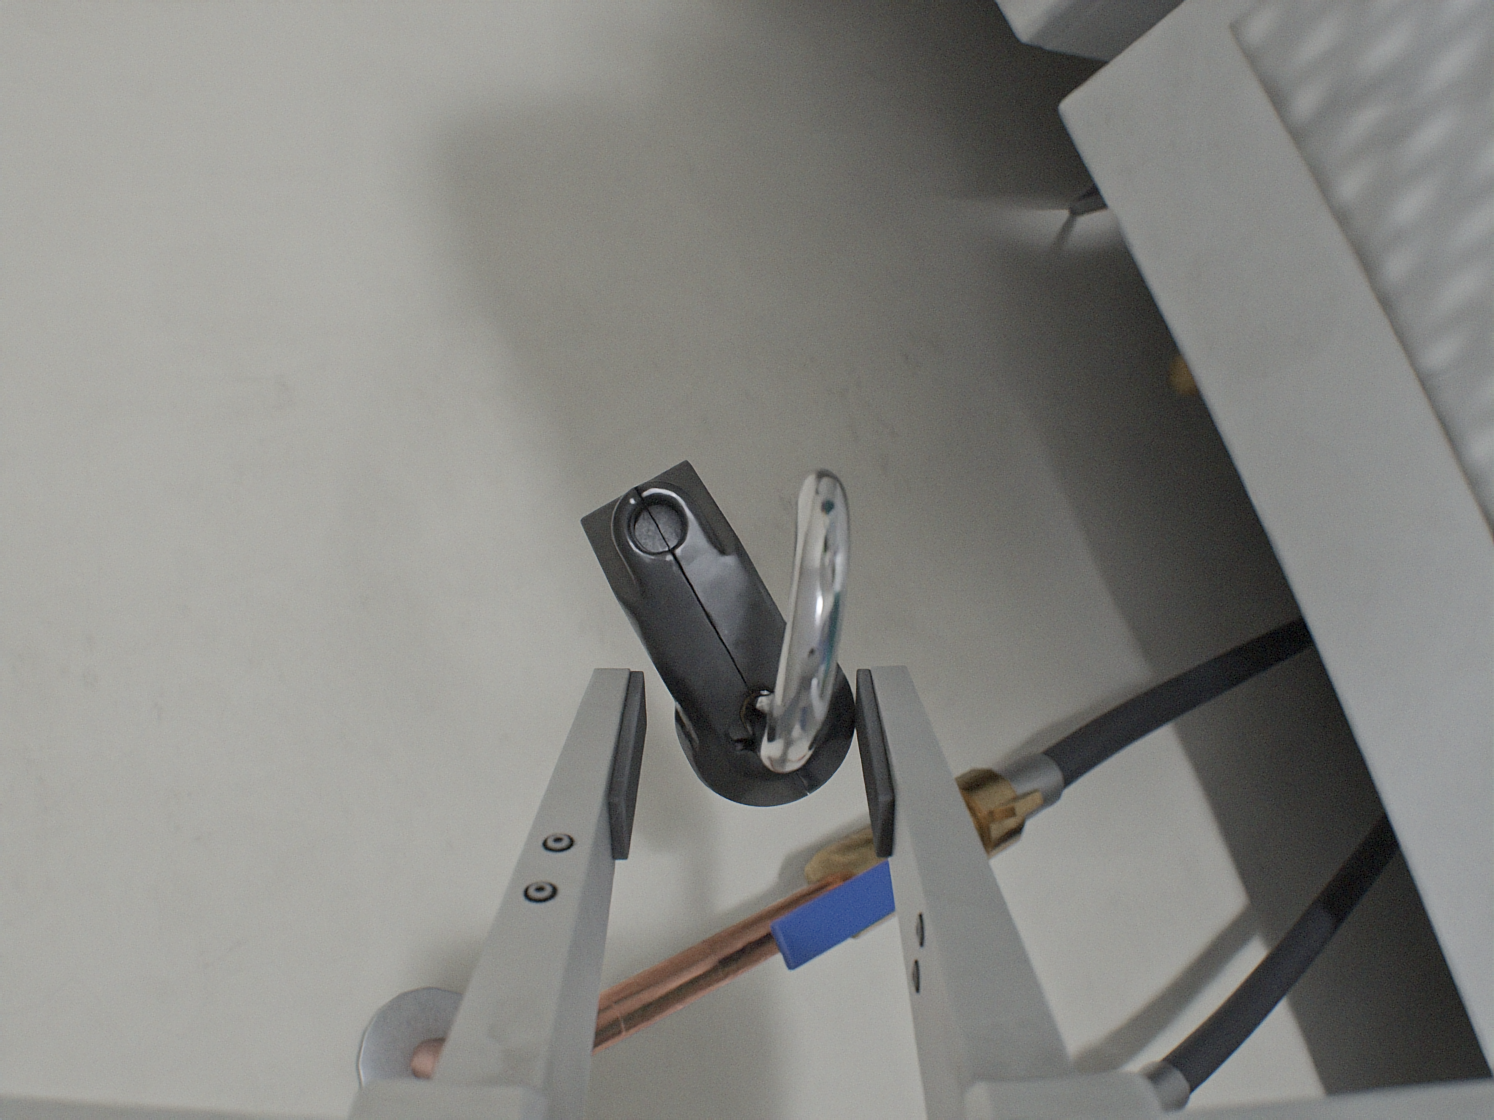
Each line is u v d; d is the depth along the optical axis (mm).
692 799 461
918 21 793
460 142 517
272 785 371
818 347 601
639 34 616
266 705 379
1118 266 819
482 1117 82
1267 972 501
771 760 131
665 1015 336
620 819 138
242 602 387
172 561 378
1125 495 713
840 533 124
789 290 605
